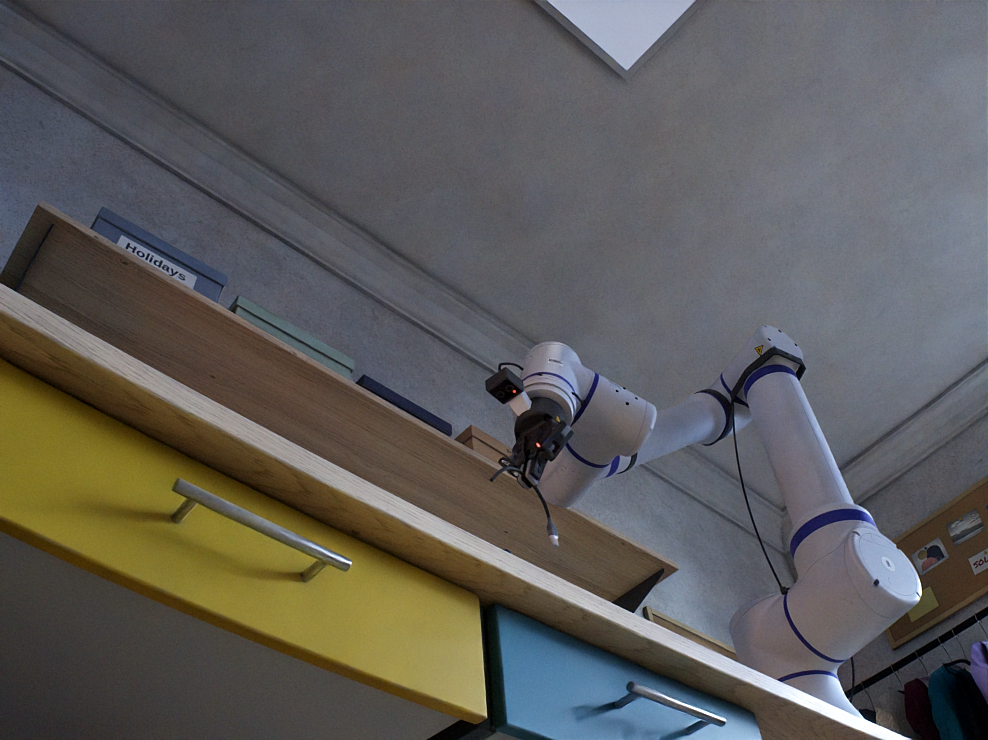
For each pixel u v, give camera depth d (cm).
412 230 260.5
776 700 109.6
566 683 88.6
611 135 243.8
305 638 69.8
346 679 73.2
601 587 222.4
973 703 219.0
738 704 109.4
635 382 303.5
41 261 152.0
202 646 69.3
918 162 252.4
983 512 287.0
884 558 131.1
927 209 263.3
